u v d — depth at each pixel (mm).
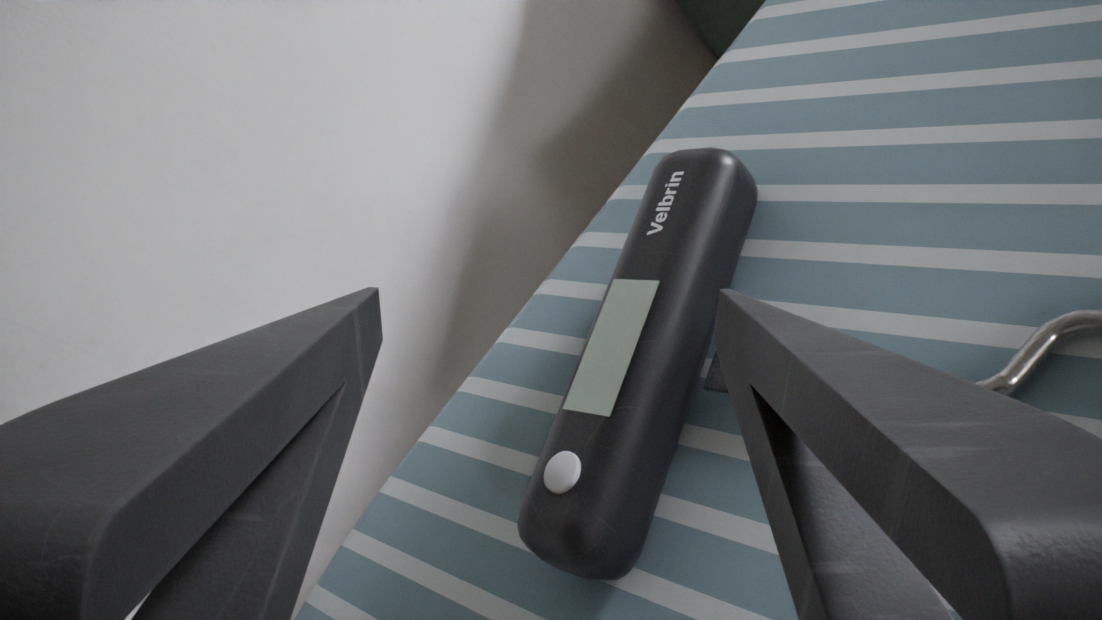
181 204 385
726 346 140
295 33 421
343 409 128
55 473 77
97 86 362
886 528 88
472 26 495
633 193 359
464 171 492
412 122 468
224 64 398
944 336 248
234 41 401
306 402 113
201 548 109
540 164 531
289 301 421
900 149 294
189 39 387
